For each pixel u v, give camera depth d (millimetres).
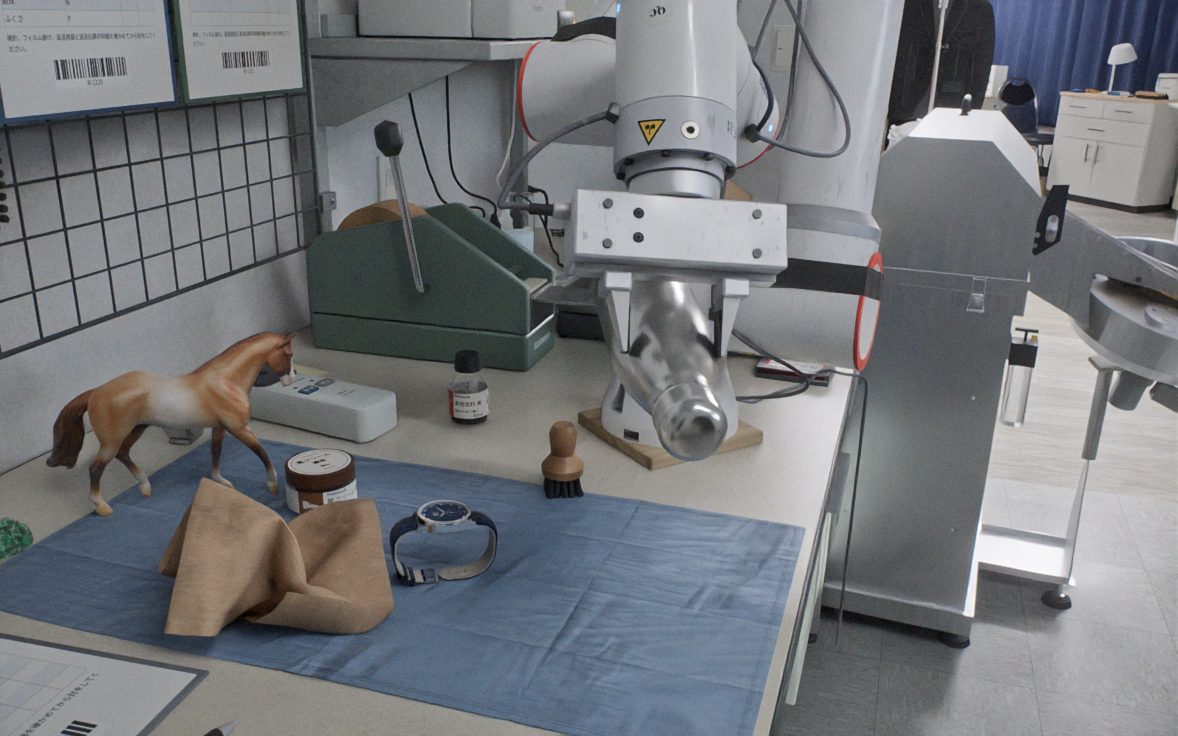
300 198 1446
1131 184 7453
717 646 738
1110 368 2284
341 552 785
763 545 880
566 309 1421
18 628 745
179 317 1231
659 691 687
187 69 1081
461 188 1848
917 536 2169
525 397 1216
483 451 1064
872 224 963
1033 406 3677
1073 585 2383
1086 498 2967
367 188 1621
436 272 1288
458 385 1148
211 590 707
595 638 744
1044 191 8275
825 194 954
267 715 658
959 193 1918
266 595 759
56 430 894
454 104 1886
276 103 1365
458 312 1297
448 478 997
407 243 1257
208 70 1113
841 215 947
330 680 692
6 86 869
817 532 908
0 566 826
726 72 638
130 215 1133
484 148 2040
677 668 711
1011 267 1924
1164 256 2428
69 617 758
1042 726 1997
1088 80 8178
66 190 1042
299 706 667
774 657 728
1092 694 2095
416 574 815
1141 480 3091
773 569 843
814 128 957
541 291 1313
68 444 899
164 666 700
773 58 2828
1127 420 3561
